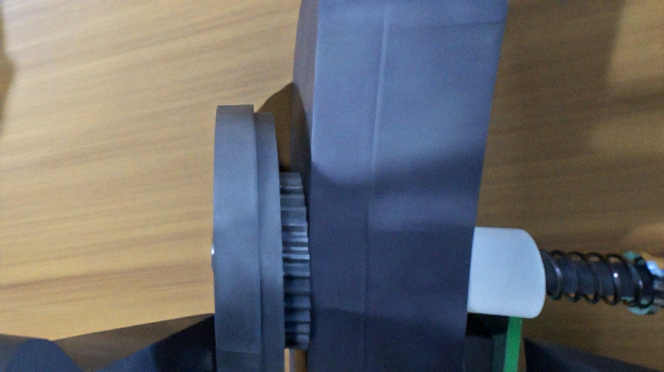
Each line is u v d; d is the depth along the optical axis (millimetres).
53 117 145
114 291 157
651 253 127
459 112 90
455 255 97
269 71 130
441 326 101
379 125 93
